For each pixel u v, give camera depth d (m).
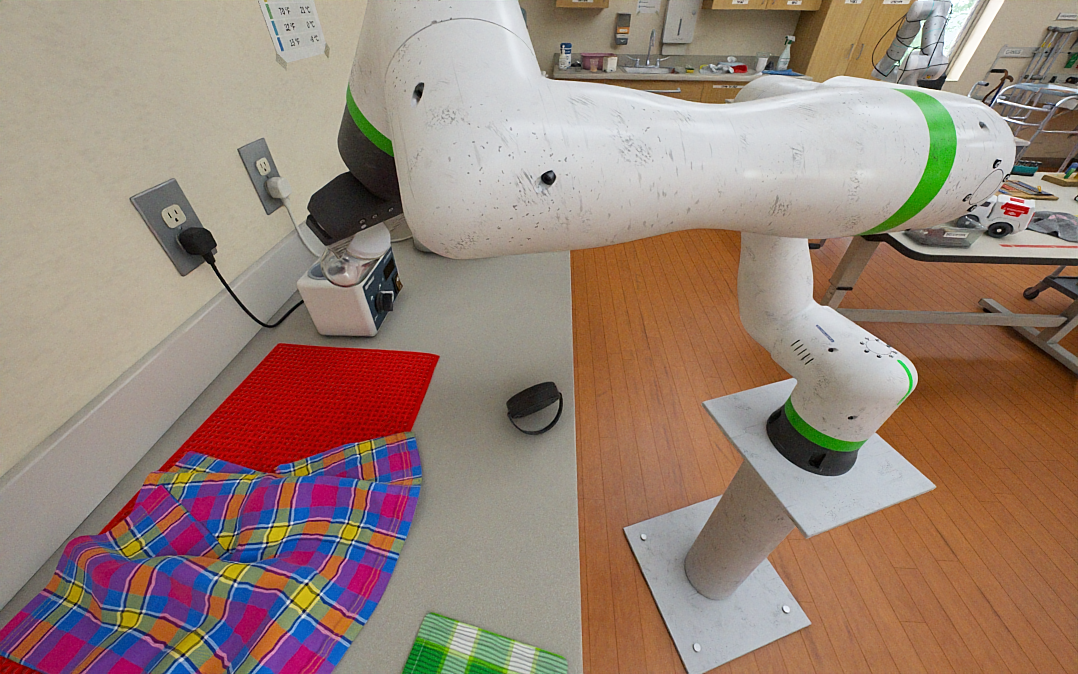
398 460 0.536
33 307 0.440
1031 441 1.632
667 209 0.253
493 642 0.389
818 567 1.260
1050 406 1.777
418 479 0.514
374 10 0.250
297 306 0.813
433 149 0.196
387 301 0.732
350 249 0.468
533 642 0.392
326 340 0.736
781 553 1.291
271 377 0.659
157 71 0.568
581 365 1.951
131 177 0.537
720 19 3.737
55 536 0.450
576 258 2.767
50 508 0.445
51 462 0.445
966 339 2.129
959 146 0.307
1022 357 2.024
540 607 0.414
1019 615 1.165
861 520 1.376
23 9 0.424
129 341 0.541
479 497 0.506
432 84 0.204
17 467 0.424
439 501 0.501
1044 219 1.488
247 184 0.739
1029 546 1.314
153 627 0.390
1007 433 1.662
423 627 0.398
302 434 0.573
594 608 1.169
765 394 0.877
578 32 3.843
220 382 0.653
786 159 0.269
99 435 0.491
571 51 3.942
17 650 0.377
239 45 0.711
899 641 1.115
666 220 0.263
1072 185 1.828
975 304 2.380
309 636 0.384
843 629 1.135
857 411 0.631
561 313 0.806
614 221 0.242
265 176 0.777
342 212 0.385
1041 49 3.779
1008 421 1.710
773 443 0.775
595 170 0.217
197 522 0.463
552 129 0.206
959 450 1.596
